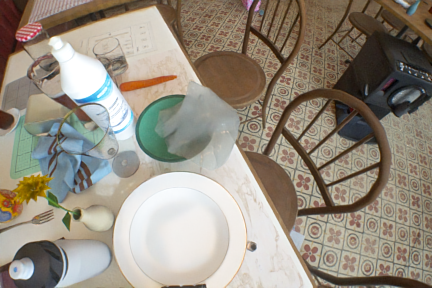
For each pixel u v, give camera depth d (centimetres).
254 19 201.4
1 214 30.9
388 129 143.7
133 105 51.4
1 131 45.1
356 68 122.9
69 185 37.1
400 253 100.1
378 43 99.3
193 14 201.1
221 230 37.6
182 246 36.2
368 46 109.6
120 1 81.4
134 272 32.2
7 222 33.4
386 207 114.1
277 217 40.4
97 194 40.6
